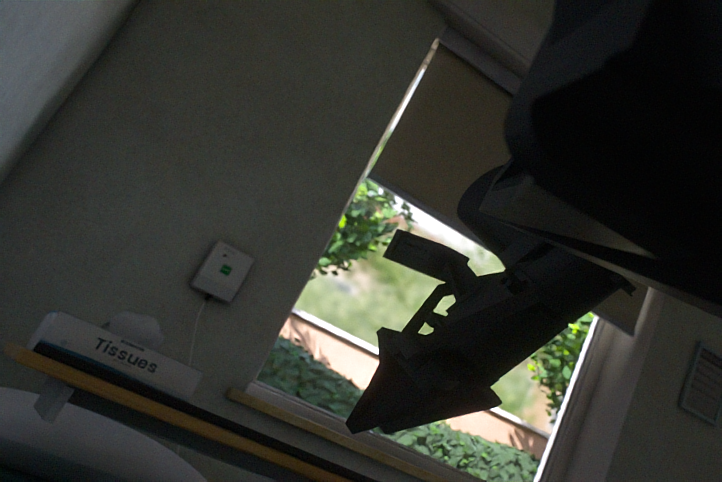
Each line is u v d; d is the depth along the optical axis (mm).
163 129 1805
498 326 427
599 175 78
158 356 1010
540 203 96
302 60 2015
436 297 505
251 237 1879
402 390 446
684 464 2530
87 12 1119
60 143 1685
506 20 2329
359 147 2067
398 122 2203
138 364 995
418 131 2234
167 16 1846
